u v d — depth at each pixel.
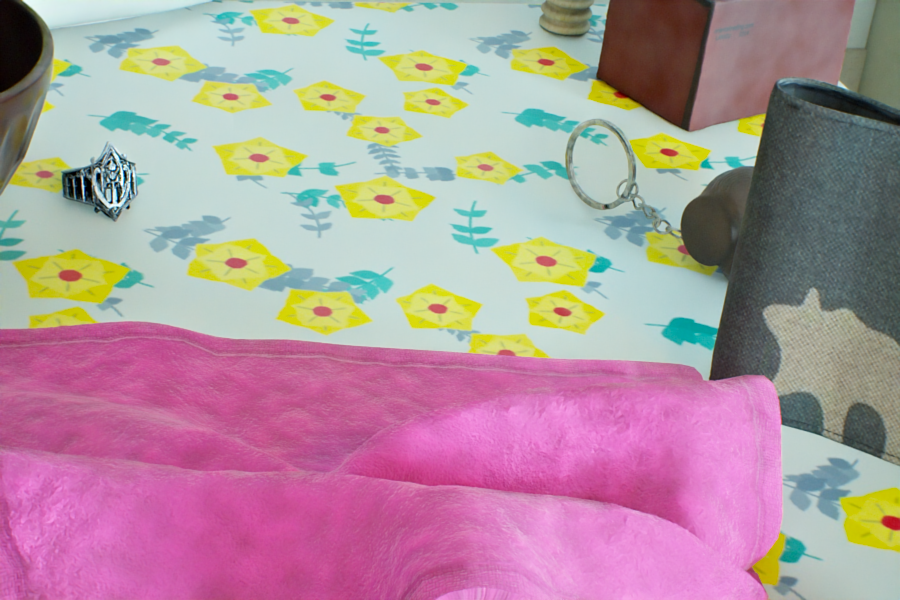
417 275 0.605
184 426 0.481
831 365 0.544
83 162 0.643
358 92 0.715
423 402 0.538
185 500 0.444
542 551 0.424
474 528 0.421
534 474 0.476
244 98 0.699
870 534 0.517
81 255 0.591
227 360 0.544
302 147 0.671
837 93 0.526
